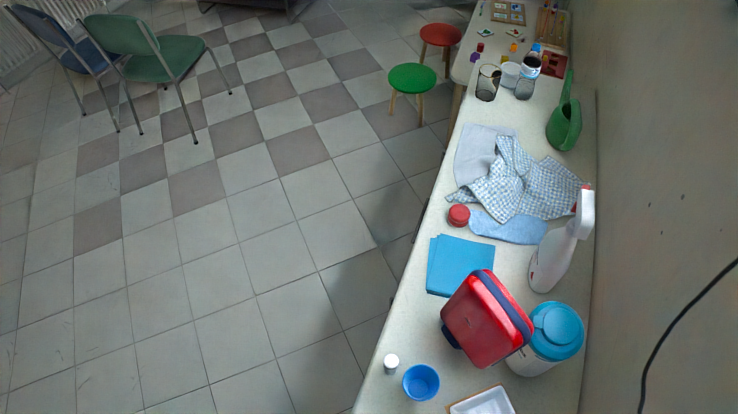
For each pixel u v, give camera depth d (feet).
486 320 2.081
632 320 2.036
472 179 3.404
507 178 3.234
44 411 4.503
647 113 2.579
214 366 4.931
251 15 10.202
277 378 4.852
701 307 1.467
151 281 5.664
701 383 1.330
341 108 7.781
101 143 7.489
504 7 6.987
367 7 10.192
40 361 4.888
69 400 4.589
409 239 6.031
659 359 1.648
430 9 10.089
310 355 5.033
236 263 5.844
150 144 7.397
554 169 3.447
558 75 5.284
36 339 5.076
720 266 1.422
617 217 2.717
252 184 6.722
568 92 3.682
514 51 6.115
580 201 2.226
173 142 7.398
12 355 4.934
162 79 6.336
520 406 2.346
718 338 1.317
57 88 8.772
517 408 2.340
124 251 5.976
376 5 10.249
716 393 1.245
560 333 2.017
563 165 3.497
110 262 5.855
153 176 6.901
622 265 2.401
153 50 5.723
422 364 2.291
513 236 3.065
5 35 8.377
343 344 5.116
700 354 1.385
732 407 1.166
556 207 3.168
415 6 10.184
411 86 6.724
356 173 6.804
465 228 3.152
